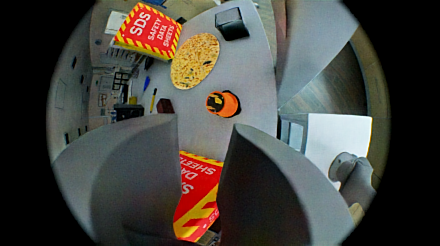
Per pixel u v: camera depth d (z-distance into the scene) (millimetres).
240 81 250
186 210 107
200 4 875
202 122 320
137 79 705
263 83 222
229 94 243
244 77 244
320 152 169
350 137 106
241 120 258
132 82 828
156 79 475
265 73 216
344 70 360
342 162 109
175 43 369
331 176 130
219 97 205
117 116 421
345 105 437
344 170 86
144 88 556
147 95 544
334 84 496
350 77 320
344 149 119
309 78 123
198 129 331
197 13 1105
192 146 351
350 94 369
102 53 1303
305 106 723
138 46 222
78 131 936
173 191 51
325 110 602
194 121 337
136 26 169
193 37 310
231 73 261
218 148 298
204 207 118
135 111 576
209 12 276
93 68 1617
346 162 94
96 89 2426
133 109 505
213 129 302
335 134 142
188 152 365
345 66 332
